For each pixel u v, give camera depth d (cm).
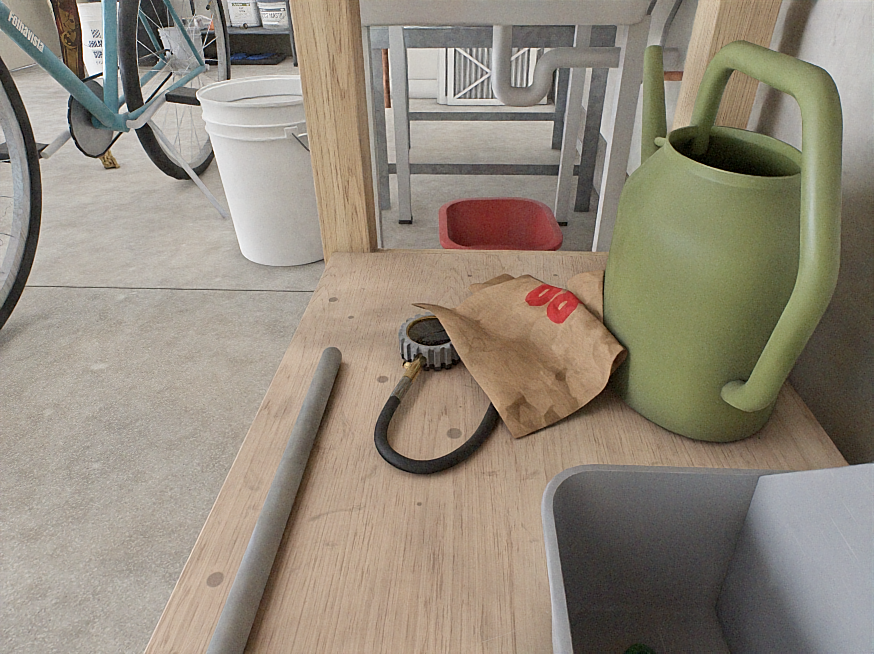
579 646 35.9
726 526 34.3
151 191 175.5
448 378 58.8
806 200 35.9
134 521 74.1
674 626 36.9
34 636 61.7
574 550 35.4
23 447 85.3
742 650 33.8
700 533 34.7
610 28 133.3
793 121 68.0
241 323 113.0
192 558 41.7
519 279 69.9
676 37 108.0
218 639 34.6
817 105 35.5
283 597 39.1
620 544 35.5
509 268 78.7
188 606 38.6
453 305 70.7
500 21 81.6
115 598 65.3
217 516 44.7
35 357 104.2
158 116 254.8
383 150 152.3
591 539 35.3
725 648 35.7
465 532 43.3
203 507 75.8
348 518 44.4
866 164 55.2
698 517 34.1
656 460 49.1
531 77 259.1
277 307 117.9
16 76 340.3
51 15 386.9
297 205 125.3
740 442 50.8
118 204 166.8
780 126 70.8
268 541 40.5
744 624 33.6
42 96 292.4
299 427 49.9
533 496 46.0
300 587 39.7
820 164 35.3
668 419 50.9
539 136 221.9
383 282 75.8
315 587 39.7
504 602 38.6
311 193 125.6
